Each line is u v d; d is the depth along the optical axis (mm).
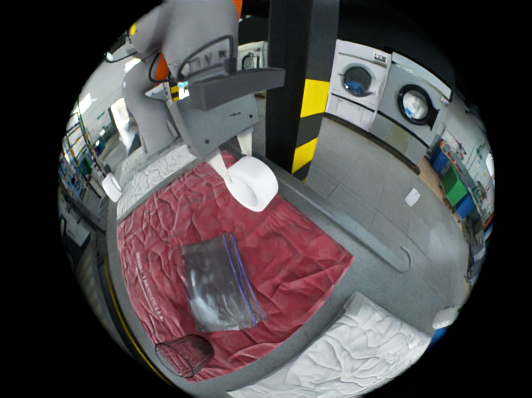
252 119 214
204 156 181
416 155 1852
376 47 1067
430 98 878
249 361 97
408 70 914
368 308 144
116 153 2193
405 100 1510
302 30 256
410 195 1360
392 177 1786
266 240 260
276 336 139
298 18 211
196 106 91
